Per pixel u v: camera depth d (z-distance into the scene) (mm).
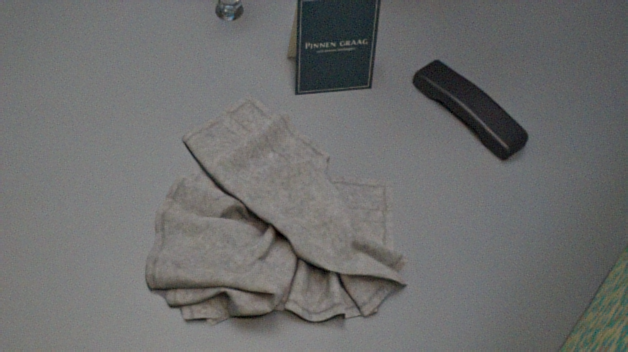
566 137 1007
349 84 1040
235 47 1089
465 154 989
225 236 889
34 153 981
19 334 844
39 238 911
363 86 1045
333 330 851
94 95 1036
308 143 988
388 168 975
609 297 730
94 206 937
